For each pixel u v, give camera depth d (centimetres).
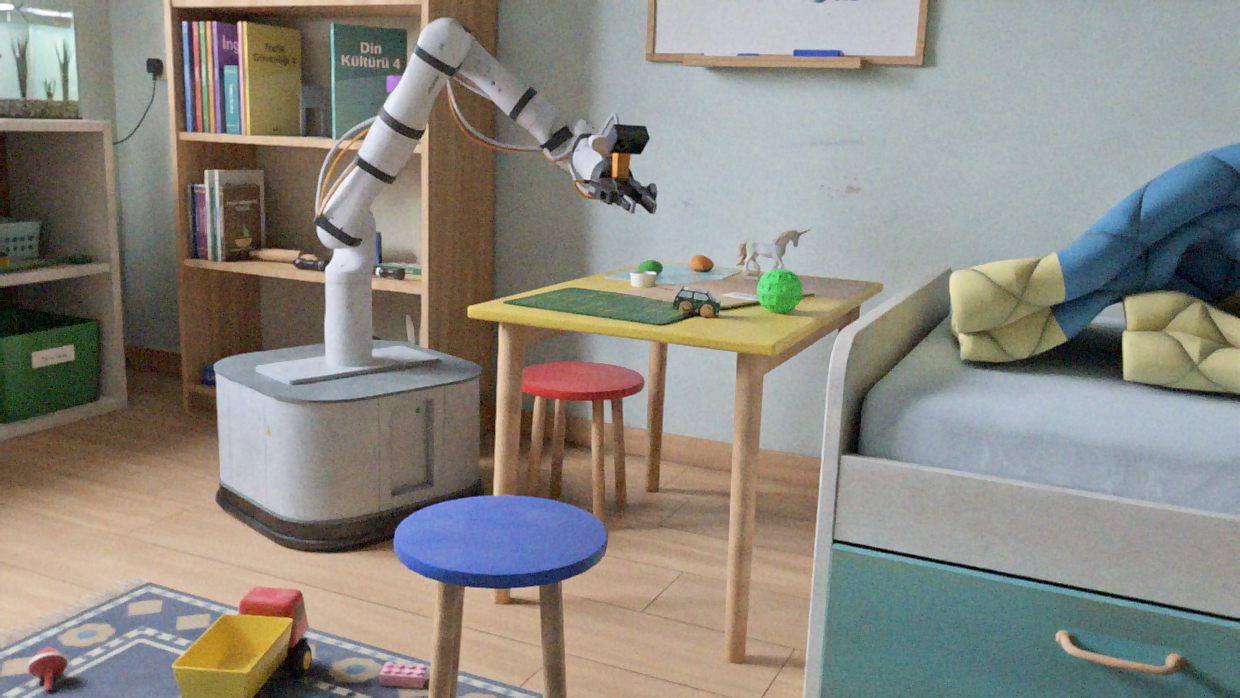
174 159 281.1
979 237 229.8
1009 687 142.8
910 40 227.7
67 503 225.4
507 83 209.3
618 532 221.3
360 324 221.4
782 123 243.4
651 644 174.6
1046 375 160.0
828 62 229.4
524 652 170.4
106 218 284.1
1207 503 133.4
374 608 183.4
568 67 263.1
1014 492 140.2
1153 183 149.2
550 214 272.1
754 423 162.5
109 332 290.9
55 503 225.2
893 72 231.4
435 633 132.3
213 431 278.7
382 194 290.0
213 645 150.1
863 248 240.5
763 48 241.1
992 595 141.7
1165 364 146.5
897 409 148.0
